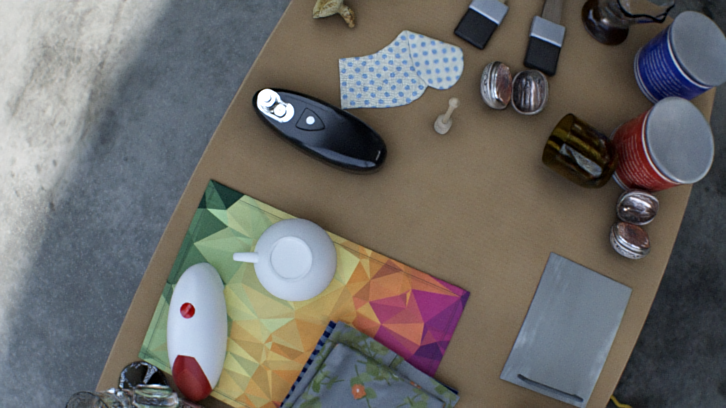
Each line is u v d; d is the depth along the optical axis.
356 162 0.647
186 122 1.538
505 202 0.680
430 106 0.695
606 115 0.695
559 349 0.655
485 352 0.658
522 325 0.660
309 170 0.685
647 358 1.456
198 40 1.569
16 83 1.559
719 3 1.603
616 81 0.701
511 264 0.671
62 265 1.488
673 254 1.493
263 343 0.657
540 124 0.692
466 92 0.697
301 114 0.658
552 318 0.660
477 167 0.685
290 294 0.616
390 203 0.680
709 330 1.464
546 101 0.656
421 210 0.679
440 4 0.712
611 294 0.664
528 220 0.678
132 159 1.526
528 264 0.671
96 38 1.574
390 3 0.712
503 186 0.683
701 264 1.489
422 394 0.633
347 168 0.655
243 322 0.660
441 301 0.664
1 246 1.494
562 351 0.655
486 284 0.668
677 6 1.596
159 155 1.527
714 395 1.437
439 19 0.709
